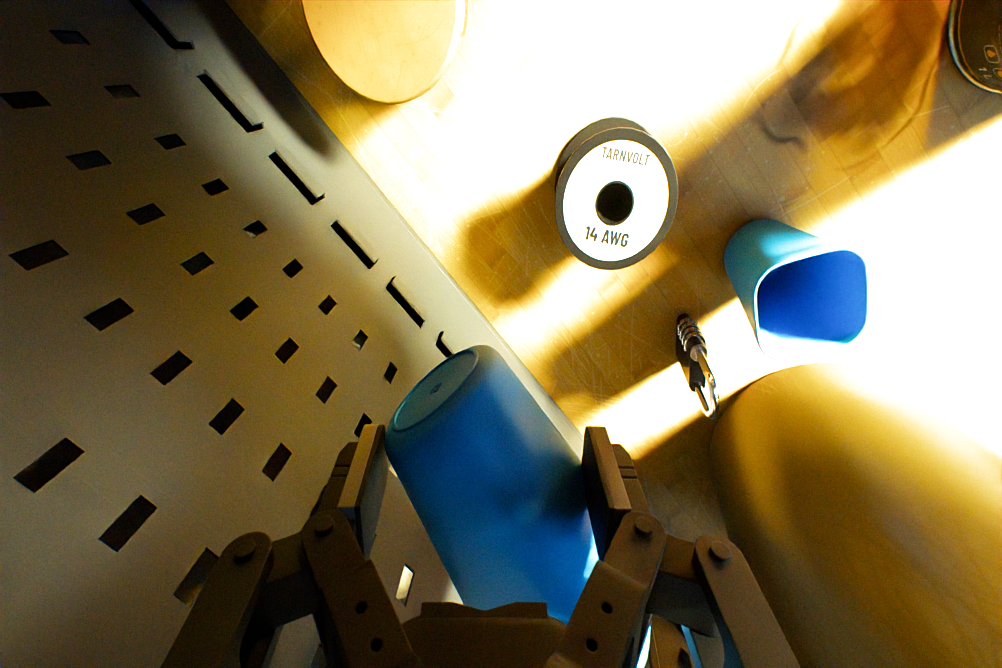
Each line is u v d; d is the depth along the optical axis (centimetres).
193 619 12.1
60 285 19.5
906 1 36.2
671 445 51.6
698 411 49.7
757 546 38.6
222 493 19.8
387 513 25.5
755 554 38.7
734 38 37.9
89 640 15.1
